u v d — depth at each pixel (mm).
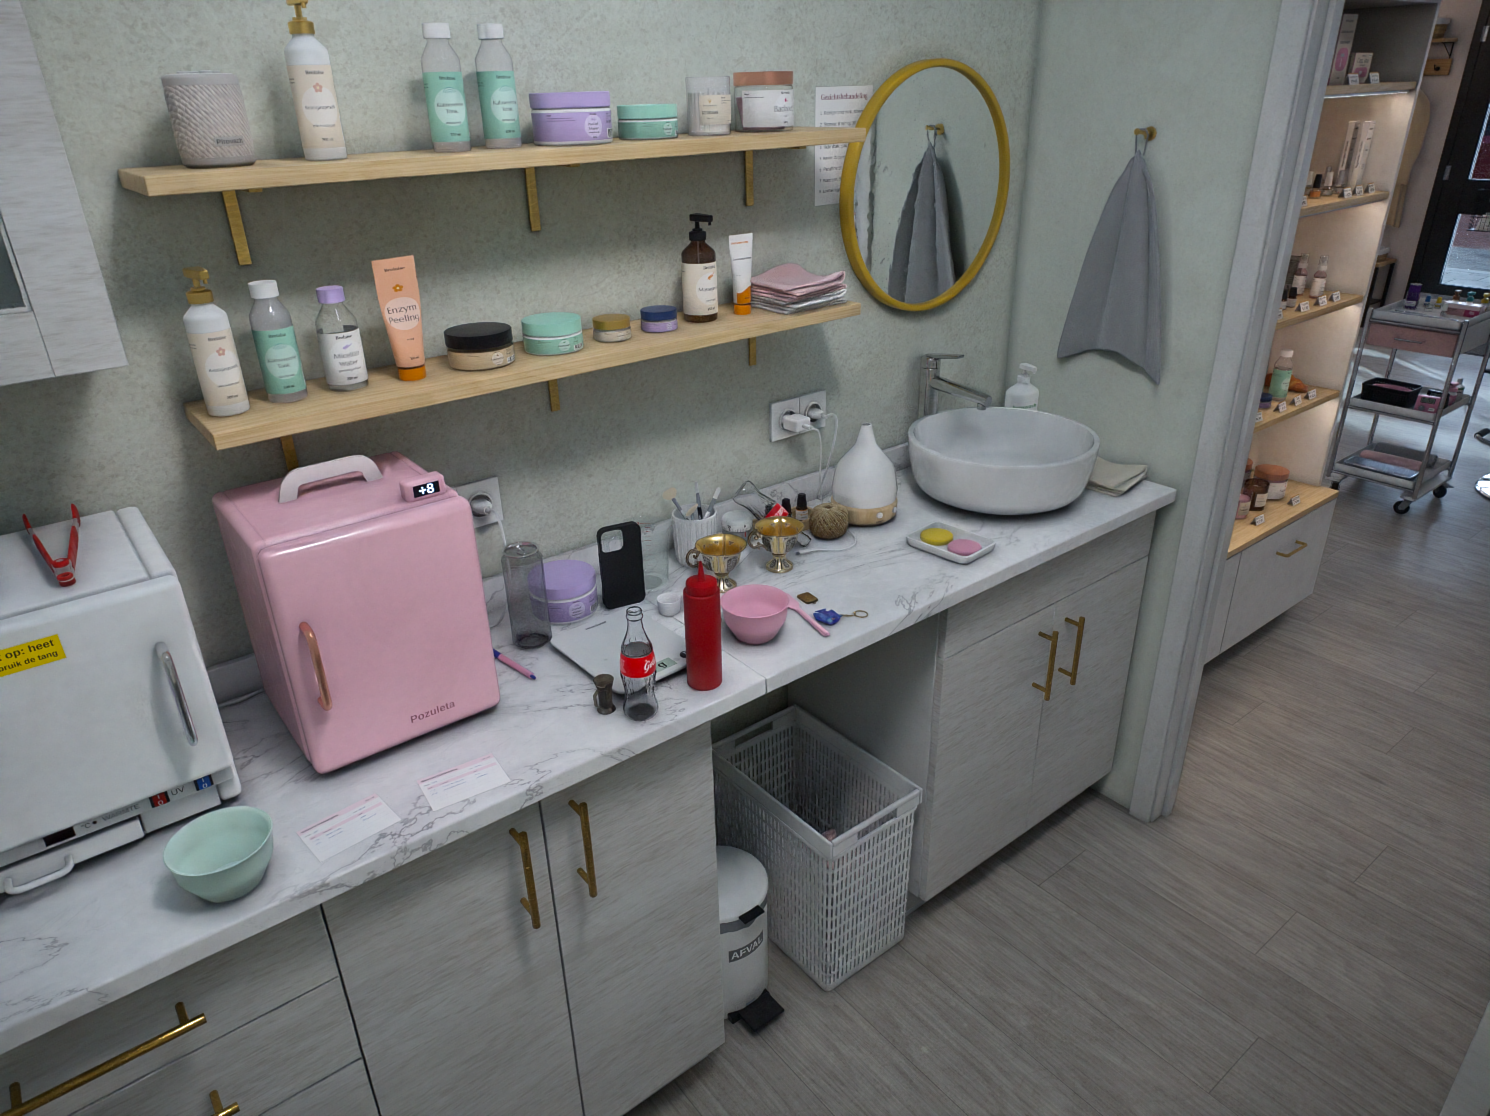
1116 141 2068
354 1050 1308
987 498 1974
